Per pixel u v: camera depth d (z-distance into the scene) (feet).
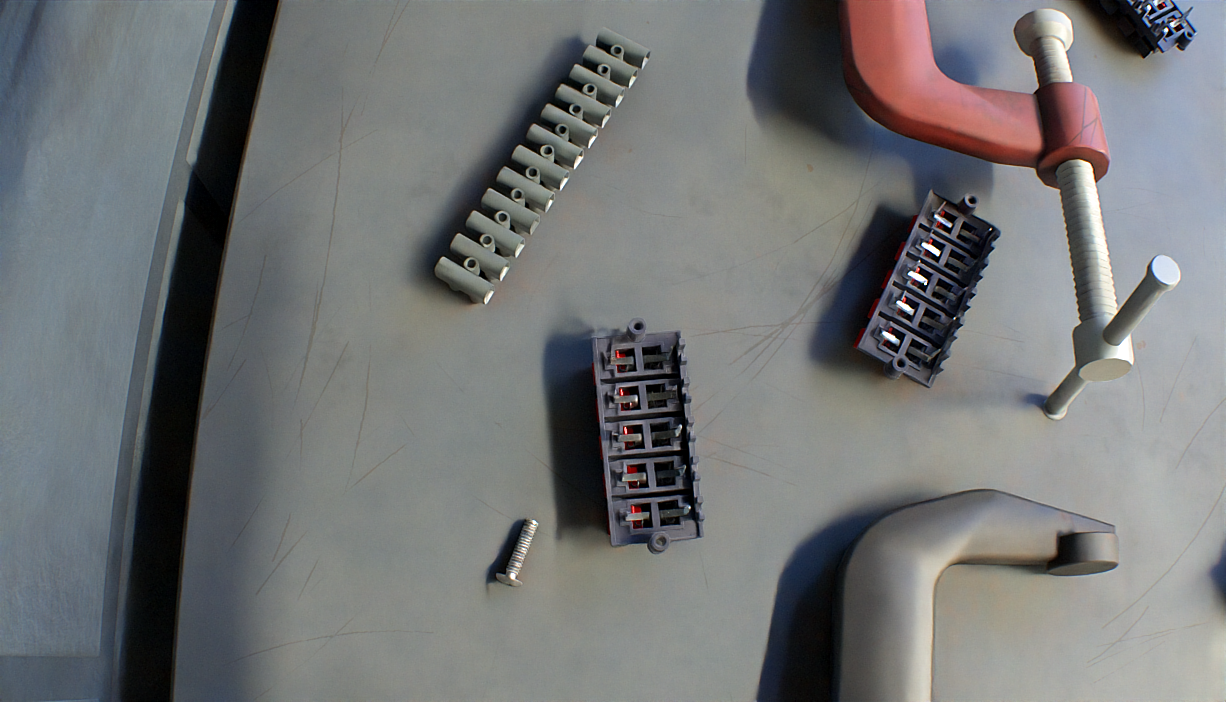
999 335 1.209
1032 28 1.217
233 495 1.113
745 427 1.163
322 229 1.211
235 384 1.151
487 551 1.110
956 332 1.148
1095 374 1.037
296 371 1.159
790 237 1.233
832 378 1.184
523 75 1.282
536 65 1.287
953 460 1.161
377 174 1.234
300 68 1.275
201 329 1.419
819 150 1.270
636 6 1.320
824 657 1.090
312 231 1.209
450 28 1.299
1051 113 1.139
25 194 0.873
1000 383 1.191
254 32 1.518
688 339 1.190
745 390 1.176
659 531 1.078
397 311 1.185
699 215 1.236
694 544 1.122
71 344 1.002
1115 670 1.091
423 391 1.159
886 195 1.256
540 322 1.189
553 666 1.077
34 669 0.906
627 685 1.074
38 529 0.928
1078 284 1.071
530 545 1.115
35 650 0.906
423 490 1.127
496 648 1.080
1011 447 1.168
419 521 1.116
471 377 1.166
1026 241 1.248
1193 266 1.253
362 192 1.227
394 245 1.208
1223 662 1.094
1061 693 1.082
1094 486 1.158
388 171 1.236
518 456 1.143
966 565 1.125
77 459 1.024
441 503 1.123
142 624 1.207
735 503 1.137
